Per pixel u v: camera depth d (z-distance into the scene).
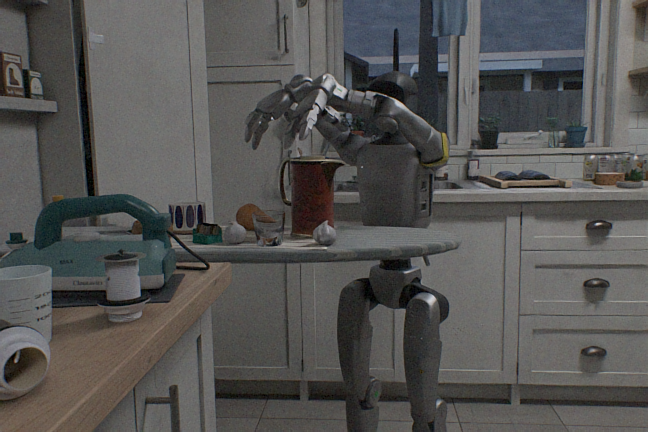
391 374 2.523
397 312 2.483
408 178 1.600
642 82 2.842
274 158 2.442
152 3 1.763
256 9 2.365
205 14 2.384
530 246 2.400
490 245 2.420
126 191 1.728
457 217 2.415
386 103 1.477
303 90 1.509
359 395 1.805
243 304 2.541
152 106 1.785
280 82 2.397
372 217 1.686
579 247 2.385
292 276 2.498
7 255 0.895
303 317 2.519
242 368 2.574
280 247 1.263
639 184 2.387
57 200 0.886
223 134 2.446
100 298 0.764
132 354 0.648
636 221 2.360
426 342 1.599
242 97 2.418
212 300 0.968
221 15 2.379
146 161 1.779
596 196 2.323
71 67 1.599
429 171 1.644
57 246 0.882
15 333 0.540
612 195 2.318
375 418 1.866
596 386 2.540
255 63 2.387
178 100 1.866
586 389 2.545
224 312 2.553
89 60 1.602
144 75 1.755
